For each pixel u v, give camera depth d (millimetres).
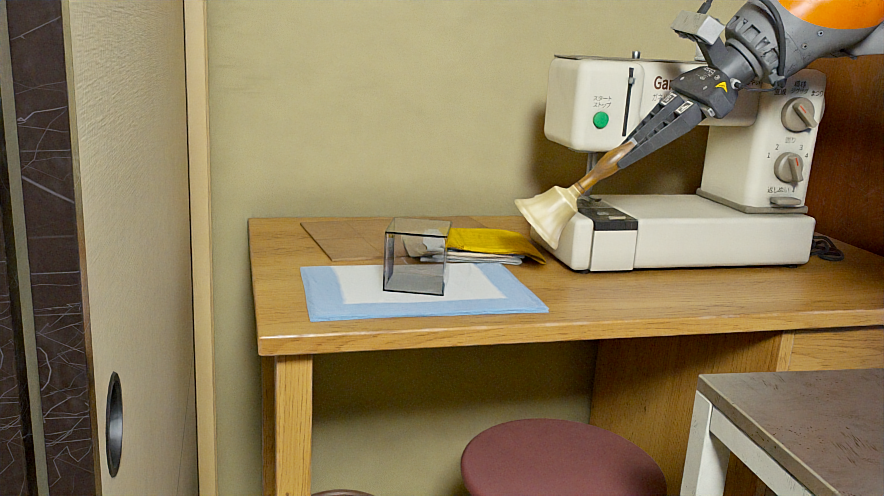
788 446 617
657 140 943
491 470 1127
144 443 577
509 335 888
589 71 1034
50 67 312
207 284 1298
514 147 1398
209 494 1401
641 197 1229
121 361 468
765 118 1115
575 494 1080
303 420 887
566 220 987
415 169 1364
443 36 1314
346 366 1433
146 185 618
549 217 975
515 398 1540
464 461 1149
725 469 743
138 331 552
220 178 1287
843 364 1051
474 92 1353
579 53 1381
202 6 1182
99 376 392
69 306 339
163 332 744
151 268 646
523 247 1138
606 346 1490
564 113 1085
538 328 895
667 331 940
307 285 969
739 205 1163
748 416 664
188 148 1185
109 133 436
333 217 1329
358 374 1443
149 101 651
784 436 632
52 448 354
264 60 1254
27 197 323
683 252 1110
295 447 893
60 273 334
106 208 421
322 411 1445
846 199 1383
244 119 1271
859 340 1047
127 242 502
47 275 333
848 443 627
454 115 1355
